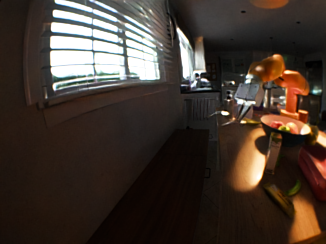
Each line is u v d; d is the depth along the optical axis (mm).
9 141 143
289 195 202
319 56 1707
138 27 643
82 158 445
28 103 200
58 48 223
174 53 1652
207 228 829
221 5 1438
